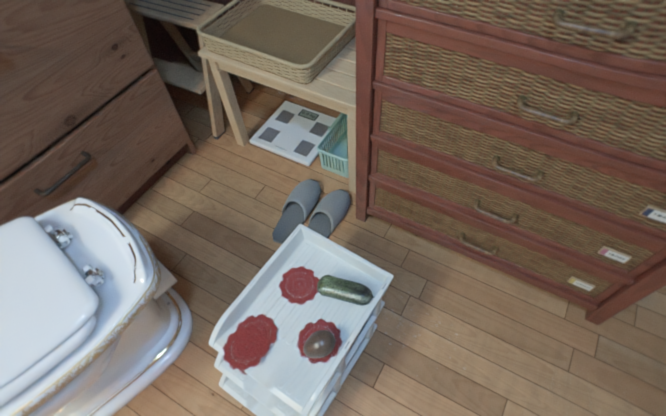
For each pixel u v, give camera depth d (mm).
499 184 957
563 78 700
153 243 1391
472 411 1055
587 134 762
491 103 822
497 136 866
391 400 1077
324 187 1506
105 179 1271
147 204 1490
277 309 995
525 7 649
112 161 1268
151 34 1830
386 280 979
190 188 1528
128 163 1327
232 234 1400
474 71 787
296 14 1401
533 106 779
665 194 775
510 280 1263
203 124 1730
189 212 1462
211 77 1501
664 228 837
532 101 768
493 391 1080
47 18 958
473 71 785
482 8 686
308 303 1002
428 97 879
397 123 998
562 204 910
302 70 1217
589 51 647
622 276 987
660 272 900
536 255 1111
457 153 973
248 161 1596
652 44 610
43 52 975
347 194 1447
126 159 1313
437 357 1137
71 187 1176
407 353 1146
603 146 758
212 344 936
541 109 772
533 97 761
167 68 1587
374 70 901
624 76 641
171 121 1421
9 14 905
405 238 1364
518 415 1044
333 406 1074
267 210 1454
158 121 1369
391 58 862
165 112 1380
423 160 1040
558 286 1152
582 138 768
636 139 724
